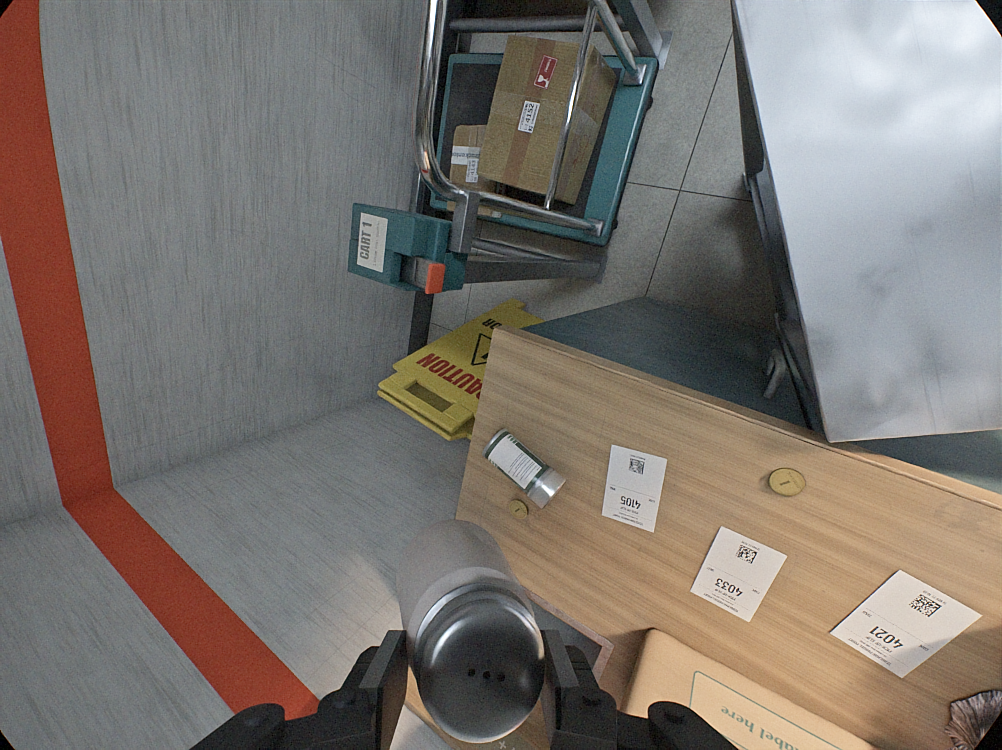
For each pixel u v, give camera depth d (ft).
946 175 0.905
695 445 1.353
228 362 3.359
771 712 1.322
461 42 4.222
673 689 1.353
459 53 3.910
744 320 3.621
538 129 3.101
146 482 3.084
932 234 0.936
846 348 1.057
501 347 1.651
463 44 4.253
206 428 3.396
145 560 2.510
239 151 2.899
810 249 1.050
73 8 2.058
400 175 4.169
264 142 3.012
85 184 2.324
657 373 1.592
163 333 2.897
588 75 2.887
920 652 1.162
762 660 1.395
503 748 1.926
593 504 1.595
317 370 4.155
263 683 2.036
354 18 3.244
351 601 2.530
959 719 1.120
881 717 1.249
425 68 1.416
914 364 0.998
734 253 3.550
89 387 2.654
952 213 0.913
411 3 3.608
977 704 1.094
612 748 0.264
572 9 3.775
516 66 3.080
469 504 1.928
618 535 1.569
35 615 2.116
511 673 0.390
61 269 2.360
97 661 1.988
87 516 2.715
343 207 3.751
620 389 1.441
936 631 1.132
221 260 3.047
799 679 1.347
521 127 3.158
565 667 0.393
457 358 3.646
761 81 1.028
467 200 1.765
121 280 2.602
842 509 1.184
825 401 1.104
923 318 0.973
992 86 0.839
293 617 2.368
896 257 0.974
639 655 1.472
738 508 1.327
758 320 3.568
